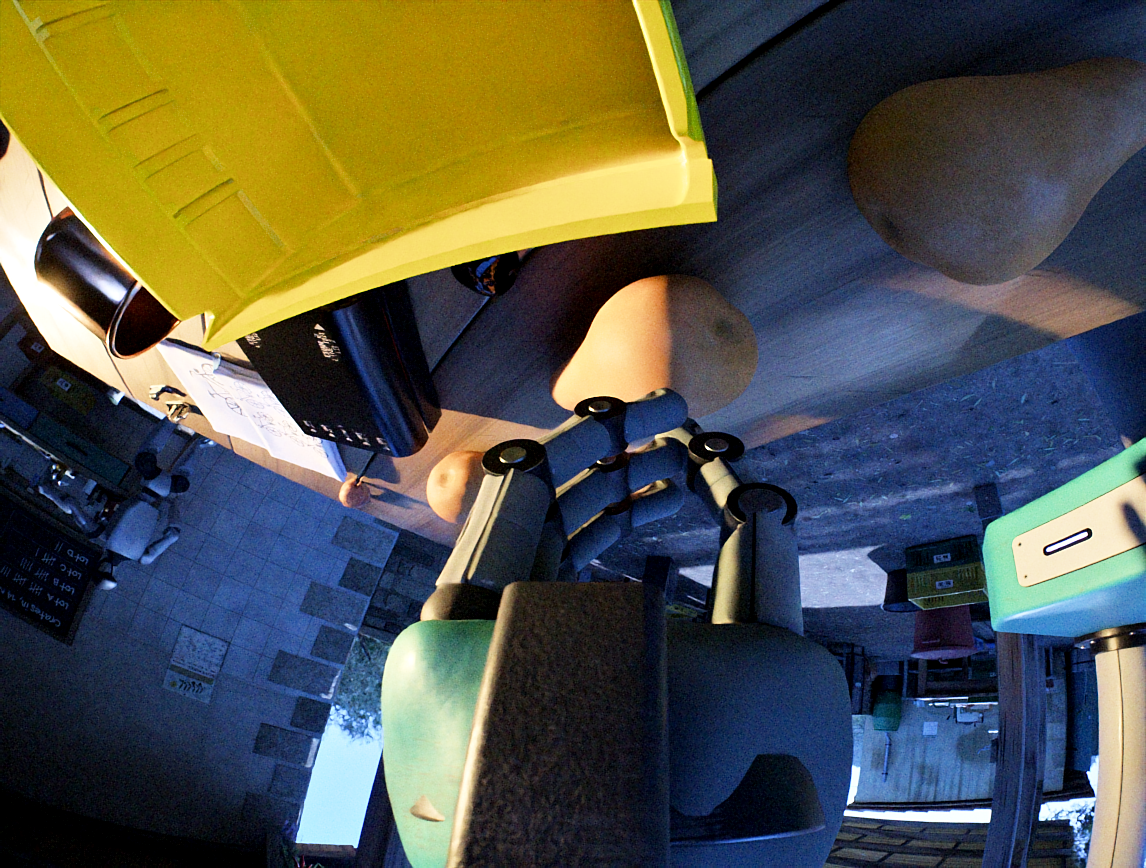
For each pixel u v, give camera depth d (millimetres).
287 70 88
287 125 104
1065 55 50
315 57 86
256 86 85
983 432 1236
